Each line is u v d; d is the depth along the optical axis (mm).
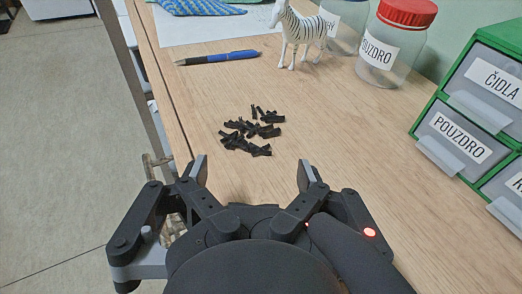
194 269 81
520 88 198
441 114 260
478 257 209
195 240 119
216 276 74
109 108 1483
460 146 252
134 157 1257
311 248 119
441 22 365
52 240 971
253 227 129
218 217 122
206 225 126
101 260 934
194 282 76
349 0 358
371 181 254
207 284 73
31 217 1026
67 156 1238
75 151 1261
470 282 195
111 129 1373
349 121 312
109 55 1862
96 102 1511
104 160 1234
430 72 400
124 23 778
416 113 330
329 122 309
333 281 87
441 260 205
